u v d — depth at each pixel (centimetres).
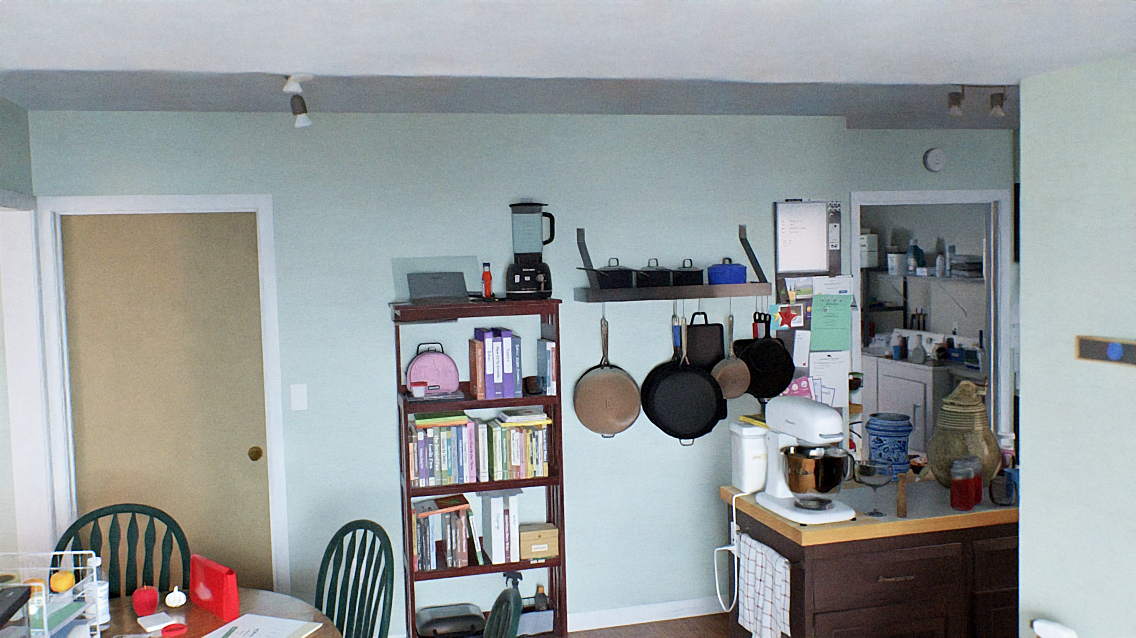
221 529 446.3
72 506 426.3
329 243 442.9
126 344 432.2
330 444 447.8
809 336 501.8
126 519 436.1
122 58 151.9
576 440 476.5
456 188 455.6
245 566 449.7
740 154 489.4
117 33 134.9
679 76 182.0
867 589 323.1
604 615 483.5
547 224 467.2
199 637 284.8
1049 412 193.1
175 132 424.6
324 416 446.5
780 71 179.6
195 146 426.8
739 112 477.2
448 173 454.3
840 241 504.2
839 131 502.1
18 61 152.0
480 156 457.6
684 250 484.9
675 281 472.9
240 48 146.9
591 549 481.3
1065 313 187.9
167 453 438.8
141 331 433.4
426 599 462.6
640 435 484.4
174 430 439.0
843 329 507.3
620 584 486.0
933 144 575.8
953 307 795.2
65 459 419.9
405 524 444.6
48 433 414.2
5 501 415.9
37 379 410.3
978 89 423.1
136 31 134.1
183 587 339.1
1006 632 337.6
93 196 416.5
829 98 438.1
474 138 456.4
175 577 442.5
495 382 437.5
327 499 448.8
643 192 478.0
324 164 440.5
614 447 481.4
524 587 474.0
